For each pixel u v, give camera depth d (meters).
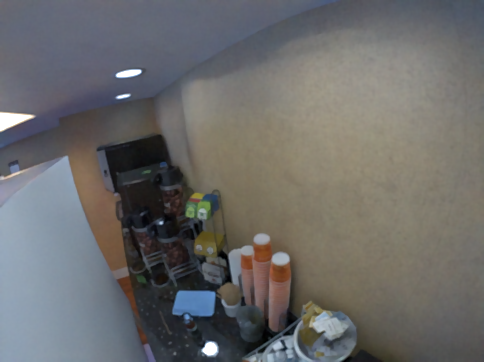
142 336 1.380
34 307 0.170
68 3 0.162
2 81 0.232
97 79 0.720
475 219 0.182
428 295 0.269
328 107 0.434
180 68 0.942
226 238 1.070
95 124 1.708
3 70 0.193
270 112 0.605
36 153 1.999
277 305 0.666
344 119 0.408
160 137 1.758
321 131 0.471
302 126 0.517
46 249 0.323
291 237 0.667
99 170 1.832
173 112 1.452
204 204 0.932
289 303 0.706
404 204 0.325
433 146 0.251
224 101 0.809
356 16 0.291
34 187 0.343
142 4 0.274
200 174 1.254
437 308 0.239
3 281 0.115
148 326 0.784
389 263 0.368
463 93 0.171
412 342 0.282
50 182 0.467
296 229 0.636
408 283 0.321
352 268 0.468
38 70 0.336
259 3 0.352
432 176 0.263
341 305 0.519
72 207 0.647
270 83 0.569
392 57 0.269
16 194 0.243
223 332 0.779
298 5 0.355
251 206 0.837
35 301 0.183
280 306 0.665
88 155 1.728
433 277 0.263
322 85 0.428
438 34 0.169
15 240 0.197
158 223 1.010
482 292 0.135
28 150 1.891
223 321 0.844
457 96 0.184
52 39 0.239
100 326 0.429
